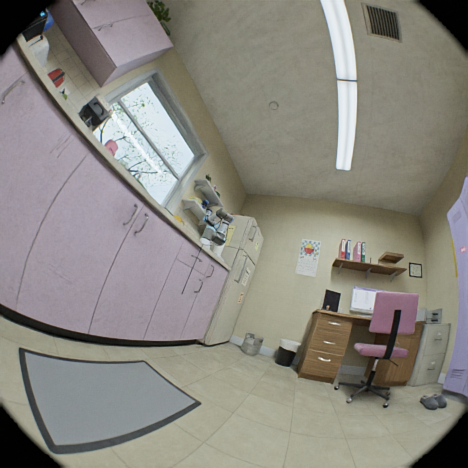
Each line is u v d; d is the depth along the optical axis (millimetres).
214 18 706
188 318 1234
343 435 252
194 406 471
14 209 211
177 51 1109
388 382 703
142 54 631
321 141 1743
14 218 214
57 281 397
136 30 454
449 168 809
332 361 1090
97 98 528
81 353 407
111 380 378
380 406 401
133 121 1137
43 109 205
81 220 499
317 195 2624
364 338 1424
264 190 3051
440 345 499
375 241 1969
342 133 1455
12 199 197
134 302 779
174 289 1070
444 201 1018
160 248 932
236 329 2110
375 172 1698
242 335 2038
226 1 501
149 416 293
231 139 2245
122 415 229
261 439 309
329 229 2363
